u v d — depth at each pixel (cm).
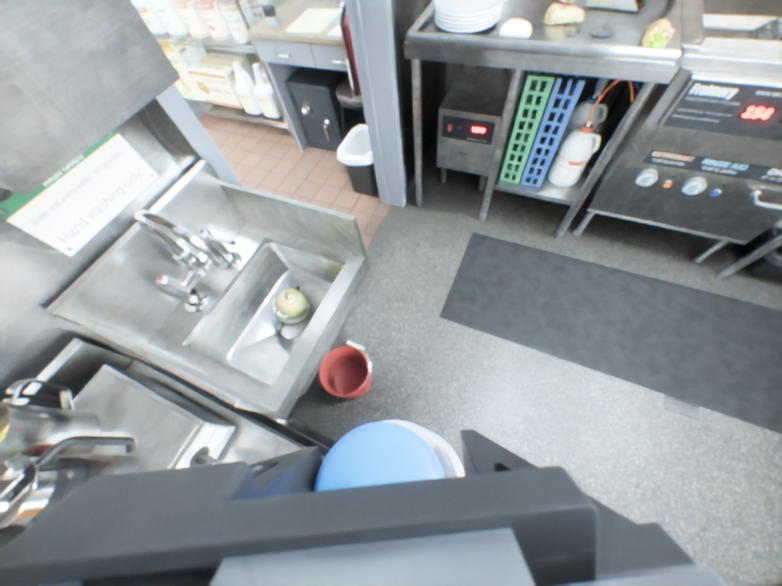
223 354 71.1
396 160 159.9
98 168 47.3
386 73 123.6
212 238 59.9
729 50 89.8
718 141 104.8
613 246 160.4
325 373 128.3
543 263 159.0
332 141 215.5
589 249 161.0
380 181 178.1
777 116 92.4
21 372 46.8
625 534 5.8
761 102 91.2
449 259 166.9
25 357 46.7
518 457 8.1
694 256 151.6
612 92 152.6
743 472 109.0
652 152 115.7
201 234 59.8
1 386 45.2
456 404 130.0
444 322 149.0
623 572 5.2
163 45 209.8
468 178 196.2
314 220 61.3
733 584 95.7
